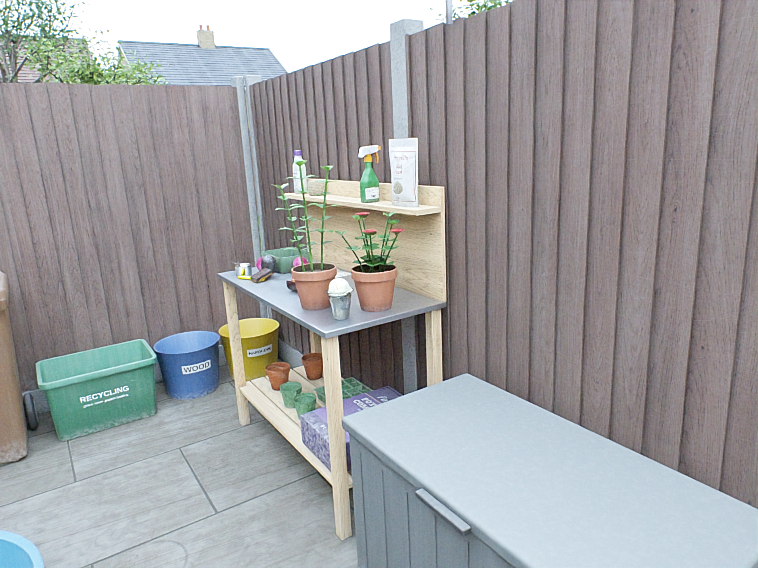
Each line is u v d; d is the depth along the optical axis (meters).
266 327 3.638
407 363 2.390
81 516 2.204
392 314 1.927
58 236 3.003
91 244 3.095
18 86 2.785
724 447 1.305
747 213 1.168
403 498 1.487
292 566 1.886
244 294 3.660
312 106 2.722
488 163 1.792
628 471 1.360
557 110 1.524
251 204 3.570
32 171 2.882
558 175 1.557
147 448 2.688
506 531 1.174
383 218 2.278
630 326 1.454
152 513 2.201
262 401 2.638
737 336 1.237
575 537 1.147
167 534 2.076
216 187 3.433
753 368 1.216
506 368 1.880
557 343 1.679
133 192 3.172
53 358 3.007
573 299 1.592
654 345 1.410
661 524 1.172
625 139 1.371
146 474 2.470
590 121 1.443
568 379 1.660
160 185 3.242
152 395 2.991
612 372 1.524
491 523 1.201
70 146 2.957
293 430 2.354
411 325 2.313
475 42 1.742
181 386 3.163
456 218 1.964
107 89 3.004
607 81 1.391
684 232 1.290
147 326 3.351
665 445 1.426
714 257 1.246
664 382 1.400
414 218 2.097
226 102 3.374
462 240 1.952
